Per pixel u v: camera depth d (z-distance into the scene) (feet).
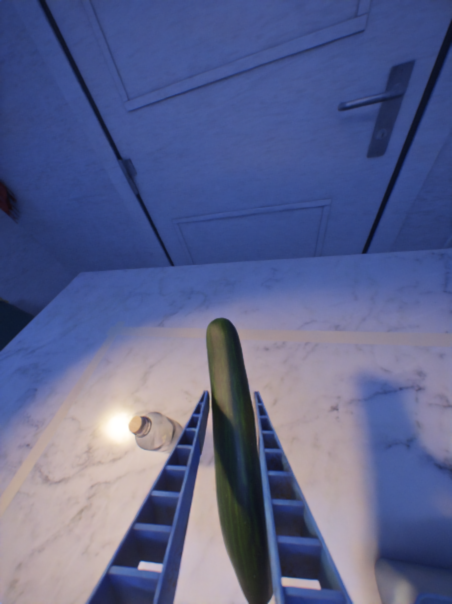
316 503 0.663
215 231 2.843
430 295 1.102
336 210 2.292
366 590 0.533
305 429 0.810
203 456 0.822
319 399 0.873
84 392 1.157
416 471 0.663
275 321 1.210
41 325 1.713
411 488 0.640
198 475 0.782
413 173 1.858
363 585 0.539
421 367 0.871
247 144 1.992
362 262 1.394
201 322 1.335
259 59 1.546
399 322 1.034
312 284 1.354
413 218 2.181
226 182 2.308
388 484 0.657
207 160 2.175
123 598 0.238
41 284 3.886
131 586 0.229
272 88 1.662
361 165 1.930
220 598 0.575
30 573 0.692
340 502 0.653
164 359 1.195
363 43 1.400
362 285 1.254
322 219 2.388
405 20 1.296
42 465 0.931
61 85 1.898
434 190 1.952
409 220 2.205
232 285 1.527
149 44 1.613
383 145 1.775
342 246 2.615
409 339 0.963
